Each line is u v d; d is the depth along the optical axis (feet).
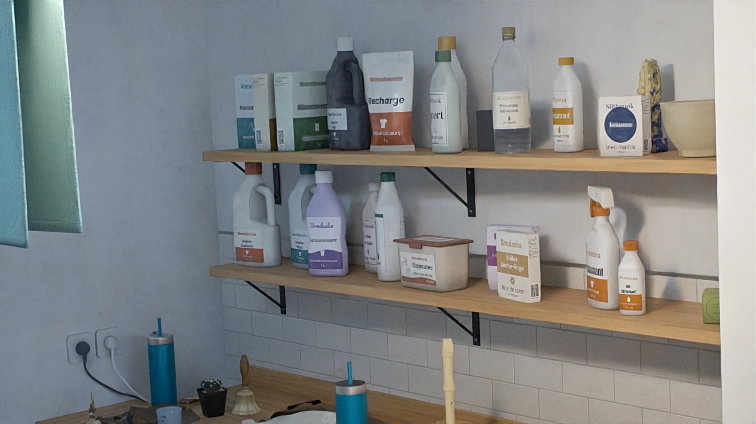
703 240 9.147
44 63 5.191
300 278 11.182
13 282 11.916
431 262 10.116
